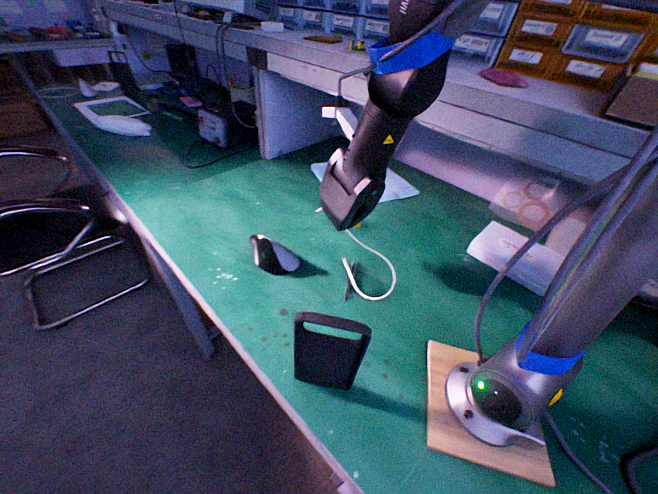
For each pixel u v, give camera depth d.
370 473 0.318
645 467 0.338
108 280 1.455
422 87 0.294
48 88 1.272
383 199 0.746
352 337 0.444
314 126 0.939
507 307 0.511
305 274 0.534
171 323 1.302
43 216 1.153
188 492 0.874
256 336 0.433
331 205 0.453
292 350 0.421
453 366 0.410
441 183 0.841
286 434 1.012
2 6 2.371
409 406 0.374
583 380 0.417
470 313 0.495
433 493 0.308
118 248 1.628
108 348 1.192
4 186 1.996
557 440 0.355
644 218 0.172
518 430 0.342
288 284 0.513
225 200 0.694
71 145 1.443
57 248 1.059
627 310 0.526
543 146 0.372
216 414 1.042
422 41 0.259
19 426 0.962
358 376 0.399
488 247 0.579
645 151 0.139
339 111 0.446
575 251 0.169
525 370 0.268
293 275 0.530
